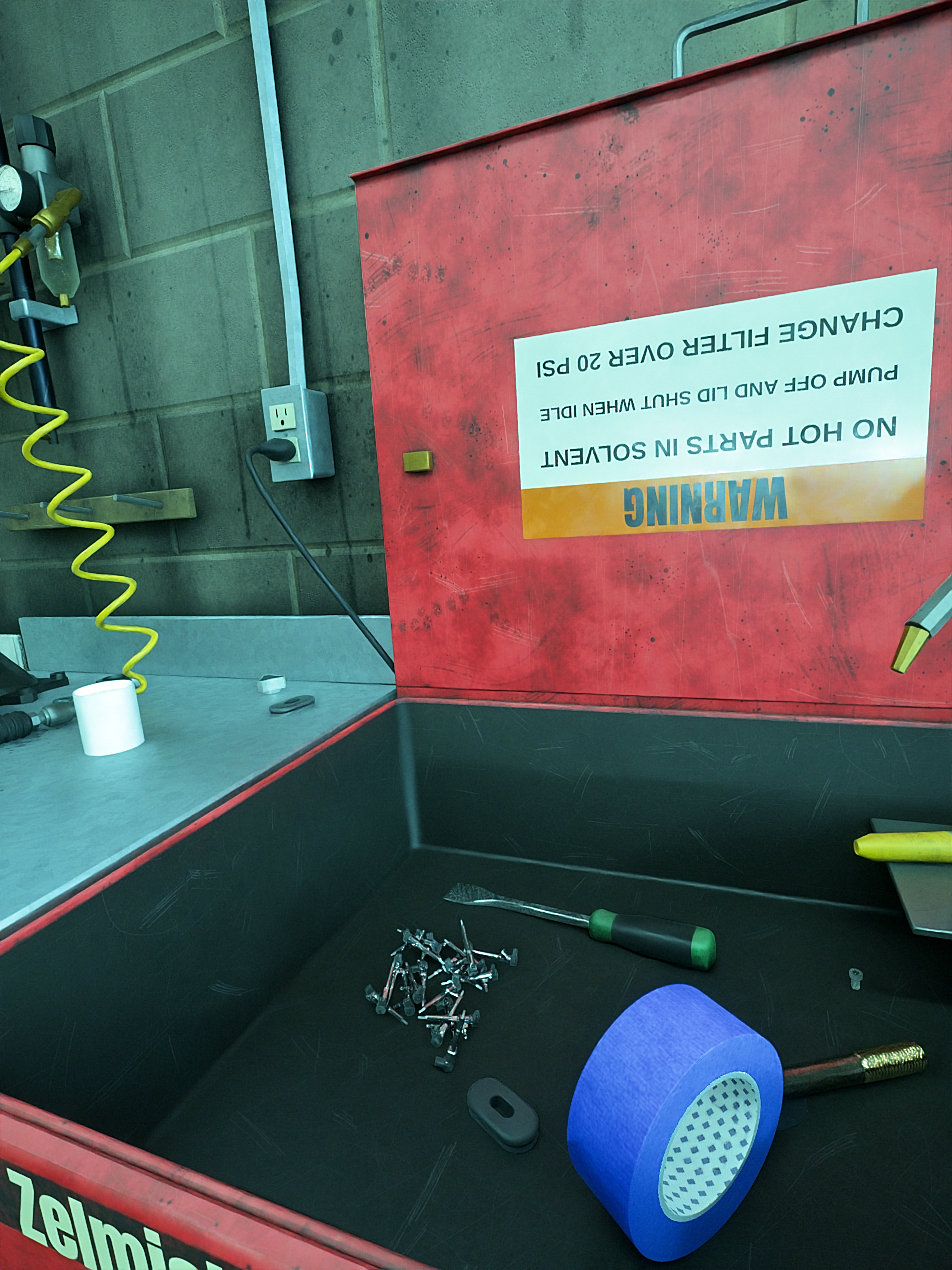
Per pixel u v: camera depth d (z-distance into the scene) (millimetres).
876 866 624
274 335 835
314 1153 433
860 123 528
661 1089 332
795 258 561
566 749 715
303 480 866
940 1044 481
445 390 696
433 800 793
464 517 714
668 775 679
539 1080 475
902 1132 418
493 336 667
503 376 671
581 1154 354
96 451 987
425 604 751
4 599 1136
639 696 681
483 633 731
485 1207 392
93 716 644
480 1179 408
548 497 676
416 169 665
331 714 735
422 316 691
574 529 672
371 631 834
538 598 700
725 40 602
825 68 530
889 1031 495
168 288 879
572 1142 360
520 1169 413
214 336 869
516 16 659
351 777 683
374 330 713
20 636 1098
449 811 788
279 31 750
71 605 1078
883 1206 377
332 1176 417
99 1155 233
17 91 900
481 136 628
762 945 597
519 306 652
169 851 465
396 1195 402
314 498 865
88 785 580
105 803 539
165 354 904
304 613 912
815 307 562
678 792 679
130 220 878
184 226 850
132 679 915
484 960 584
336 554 873
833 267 552
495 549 708
